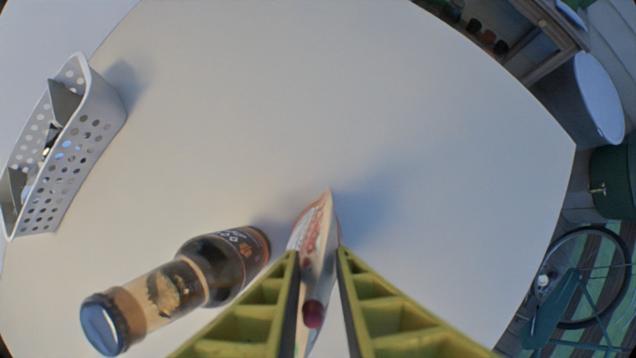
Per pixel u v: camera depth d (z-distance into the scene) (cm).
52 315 23.7
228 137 29.0
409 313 5.3
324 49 31.1
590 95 56.2
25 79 20.5
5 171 18.7
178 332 24.9
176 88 30.3
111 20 31.3
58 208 25.0
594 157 79.6
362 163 28.5
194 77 30.5
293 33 31.6
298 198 27.9
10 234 17.3
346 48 31.1
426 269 26.5
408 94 30.0
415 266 26.6
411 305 5.3
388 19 32.2
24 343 21.3
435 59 31.1
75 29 25.2
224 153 28.7
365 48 31.2
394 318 5.6
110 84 29.3
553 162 28.7
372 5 32.7
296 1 32.7
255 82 30.2
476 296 25.8
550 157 28.8
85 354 22.9
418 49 31.3
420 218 27.5
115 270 26.0
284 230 27.3
